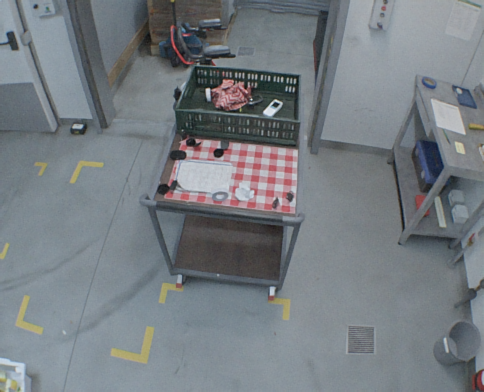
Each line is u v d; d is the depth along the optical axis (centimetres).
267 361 203.1
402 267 241.1
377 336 211.8
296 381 195.7
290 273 238.1
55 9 211.2
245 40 406.9
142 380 192.2
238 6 462.7
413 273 238.2
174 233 253.2
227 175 168.8
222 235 229.4
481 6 175.1
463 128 197.6
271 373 198.7
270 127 175.6
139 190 274.0
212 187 164.5
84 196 269.1
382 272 238.9
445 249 249.6
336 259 244.6
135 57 376.1
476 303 204.8
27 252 237.3
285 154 179.7
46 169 284.5
